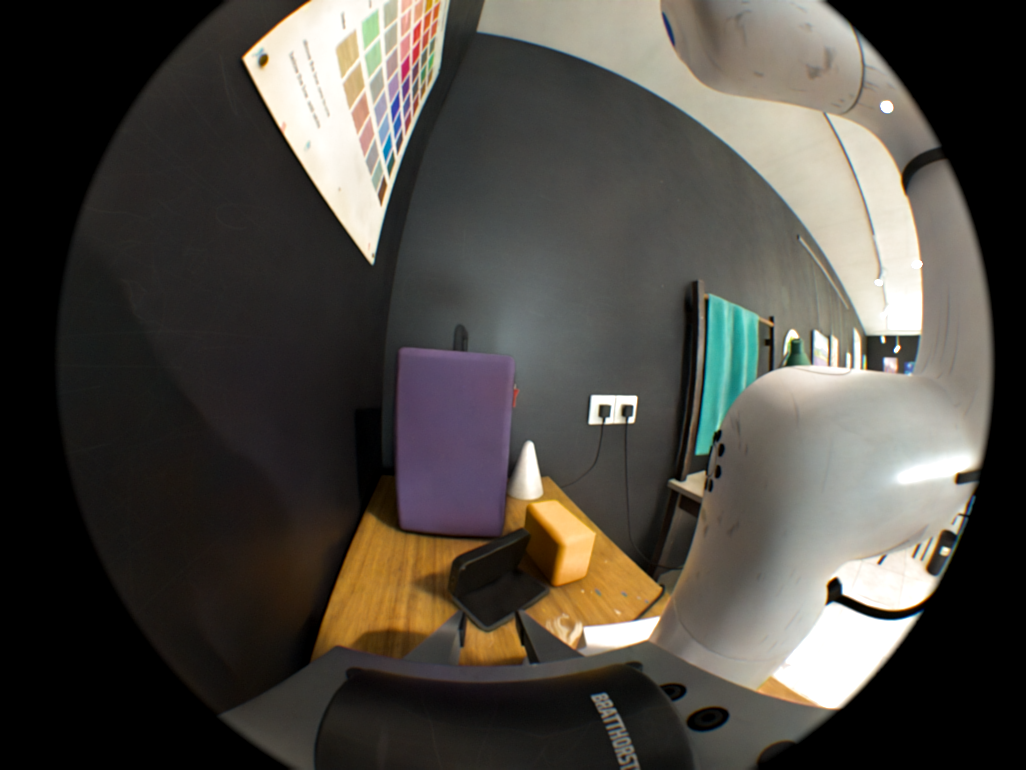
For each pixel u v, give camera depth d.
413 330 0.645
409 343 0.643
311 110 0.114
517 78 0.696
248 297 0.125
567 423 0.765
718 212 0.986
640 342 0.833
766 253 1.134
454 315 0.673
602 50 0.701
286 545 0.151
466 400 0.369
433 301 0.657
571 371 0.765
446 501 0.365
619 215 0.810
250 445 0.131
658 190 0.867
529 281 0.726
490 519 0.374
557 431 0.757
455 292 0.672
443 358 0.364
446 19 0.264
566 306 0.757
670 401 0.879
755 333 0.954
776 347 1.150
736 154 1.111
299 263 0.190
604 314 0.793
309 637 0.121
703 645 0.051
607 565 0.325
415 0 0.123
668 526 0.832
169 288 0.052
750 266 1.060
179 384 0.065
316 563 0.197
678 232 0.892
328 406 0.295
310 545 0.196
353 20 0.075
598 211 0.786
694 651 0.052
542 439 0.745
